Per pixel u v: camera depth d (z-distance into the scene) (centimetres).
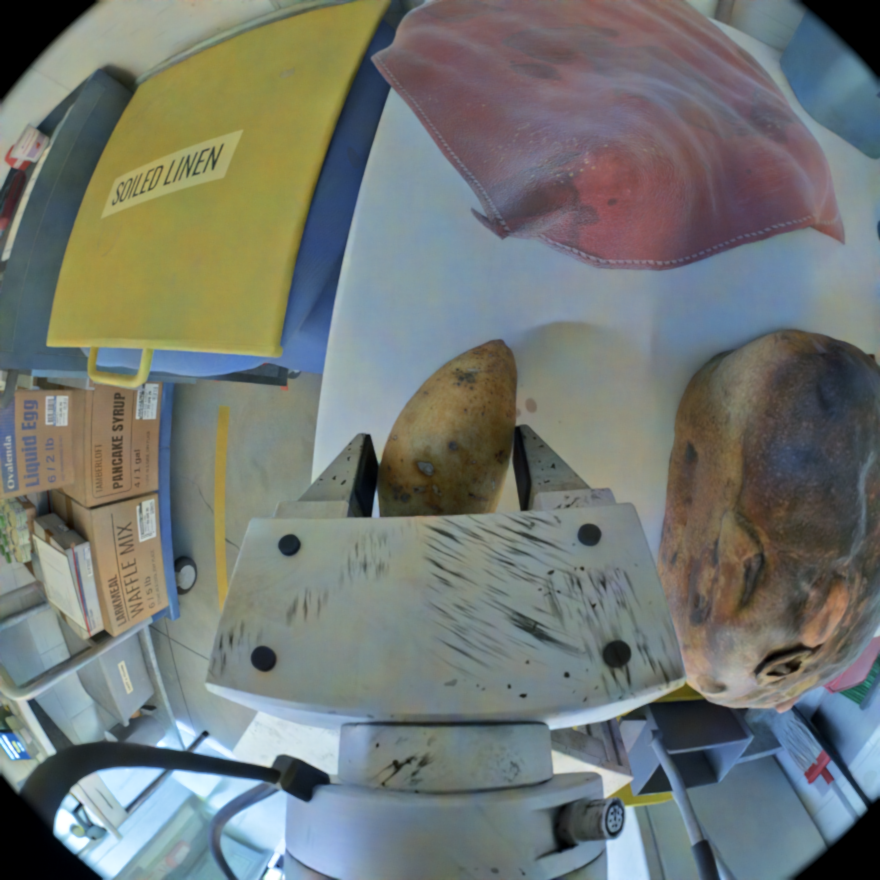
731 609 9.8
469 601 8.1
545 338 17.8
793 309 15.5
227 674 6.6
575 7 14.5
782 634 8.4
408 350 18.8
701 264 16.3
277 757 5.5
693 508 13.9
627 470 17.7
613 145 11.7
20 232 19.8
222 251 22.2
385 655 7.2
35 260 23.8
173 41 20.7
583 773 6.7
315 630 7.6
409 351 18.8
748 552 9.6
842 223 13.3
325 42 19.9
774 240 15.3
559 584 8.2
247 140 21.4
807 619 8.0
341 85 20.1
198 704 131.2
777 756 73.7
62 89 17.5
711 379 13.6
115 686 85.2
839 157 12.8
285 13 19.8
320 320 36.6
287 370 96.1
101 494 72.1
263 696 6.3
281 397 111.0
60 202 24.2
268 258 21.7
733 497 11.0
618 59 14.7
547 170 13.2
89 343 25.0
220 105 21.6
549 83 15.8
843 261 14.2
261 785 5.1
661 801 63.7
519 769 5.8
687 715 59.2
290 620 7.8
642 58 14.4
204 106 21.9
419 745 6.0
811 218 11.0
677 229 14.1
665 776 54.3
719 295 16.3
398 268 18.5
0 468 42.7
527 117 15.5
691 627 11.8
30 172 24.0
